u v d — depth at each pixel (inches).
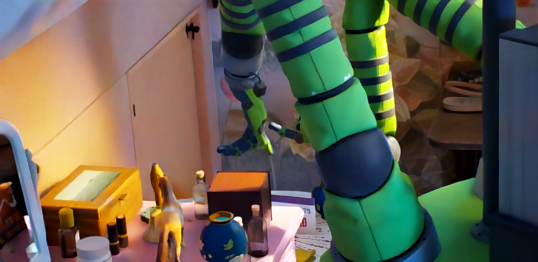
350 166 73.80
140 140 130.81
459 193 87.58
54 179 106.67
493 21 75.34
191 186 148.45
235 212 98.11
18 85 99.41
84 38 112.33
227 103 152.98
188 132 146.77
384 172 74.76
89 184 102.51
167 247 99.00
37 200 92.43
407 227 76.29
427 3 88.27
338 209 75.99
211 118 151.62
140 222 103.89
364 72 93.85
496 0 74.81
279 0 72.43
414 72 145.69
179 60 142.79
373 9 91.99
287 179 154.63
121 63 121.51
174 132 141.70
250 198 97.46
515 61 70.60
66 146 108.98
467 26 87.01
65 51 108.27
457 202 86.16
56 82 106.59
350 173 73.93
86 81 113.04
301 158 153.15
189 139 147.21
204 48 148.06
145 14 127.81
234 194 97.57
